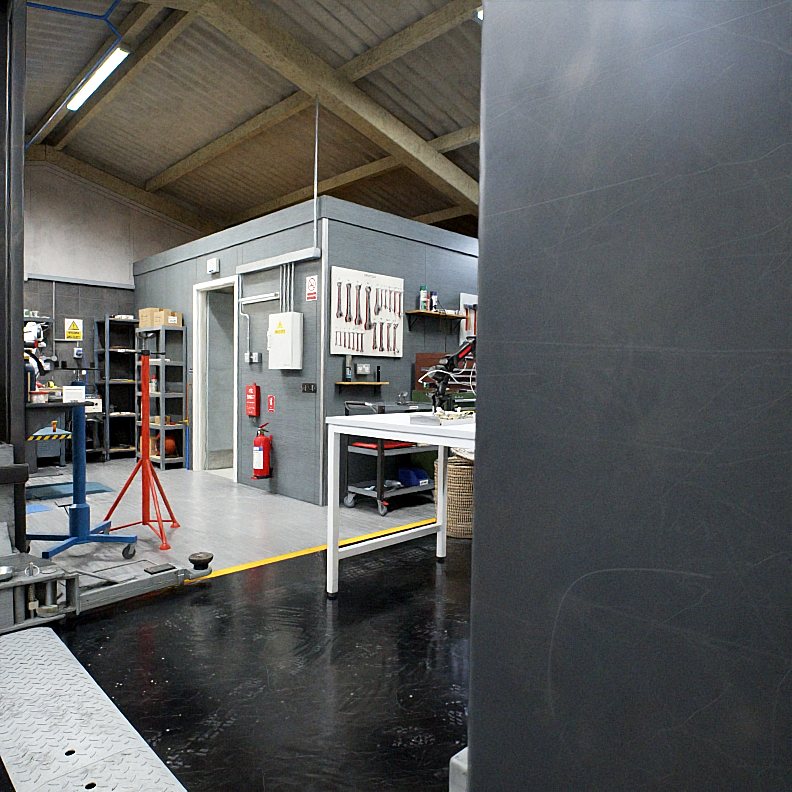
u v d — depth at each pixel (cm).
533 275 36.2
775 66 26.6
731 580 28.3
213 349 644.0
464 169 605.5
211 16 400.7
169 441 655.2
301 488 497.8
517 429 37.2
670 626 30.5
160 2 378.0
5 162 269.2
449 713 184.8
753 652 27.6
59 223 701.5
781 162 26.5
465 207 612.2
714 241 28.7
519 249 36.9
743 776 28.0
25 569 237.2
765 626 27.3
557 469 35.2
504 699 38.2
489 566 38.9
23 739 163.2
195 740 168.4
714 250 28.7
